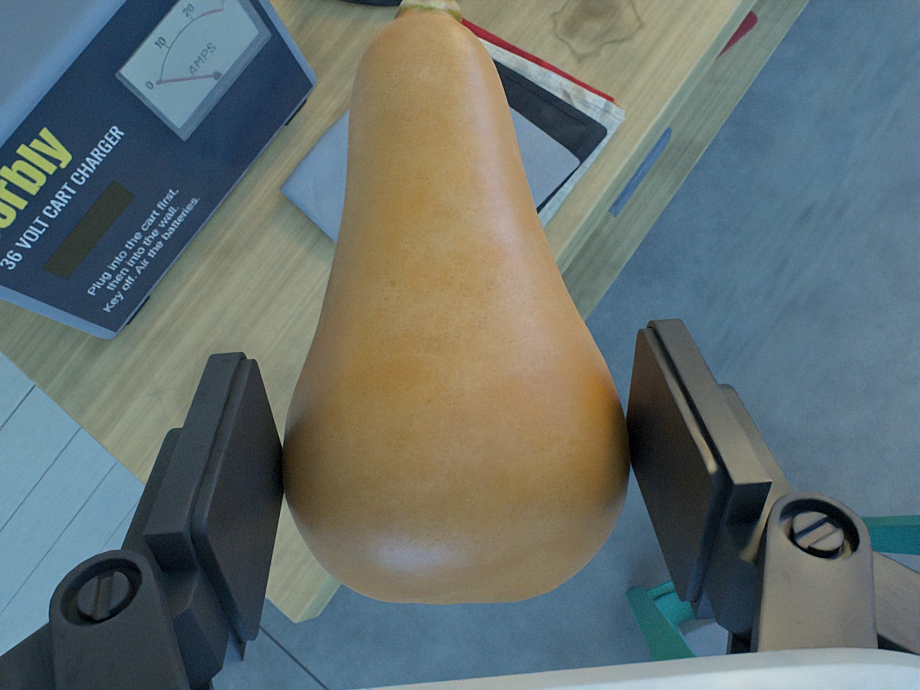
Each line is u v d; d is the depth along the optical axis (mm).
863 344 1281
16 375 893
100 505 1200
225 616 99
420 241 118
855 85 1421
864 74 1424
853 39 1450
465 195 121
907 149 1366
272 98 502
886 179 1357
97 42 370
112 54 381
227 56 447
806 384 1280
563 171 478
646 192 1249
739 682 56
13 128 359
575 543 115
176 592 88
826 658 58
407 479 105
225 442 100
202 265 528
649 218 1234
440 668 1261
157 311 524
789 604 77
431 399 107
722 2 509
